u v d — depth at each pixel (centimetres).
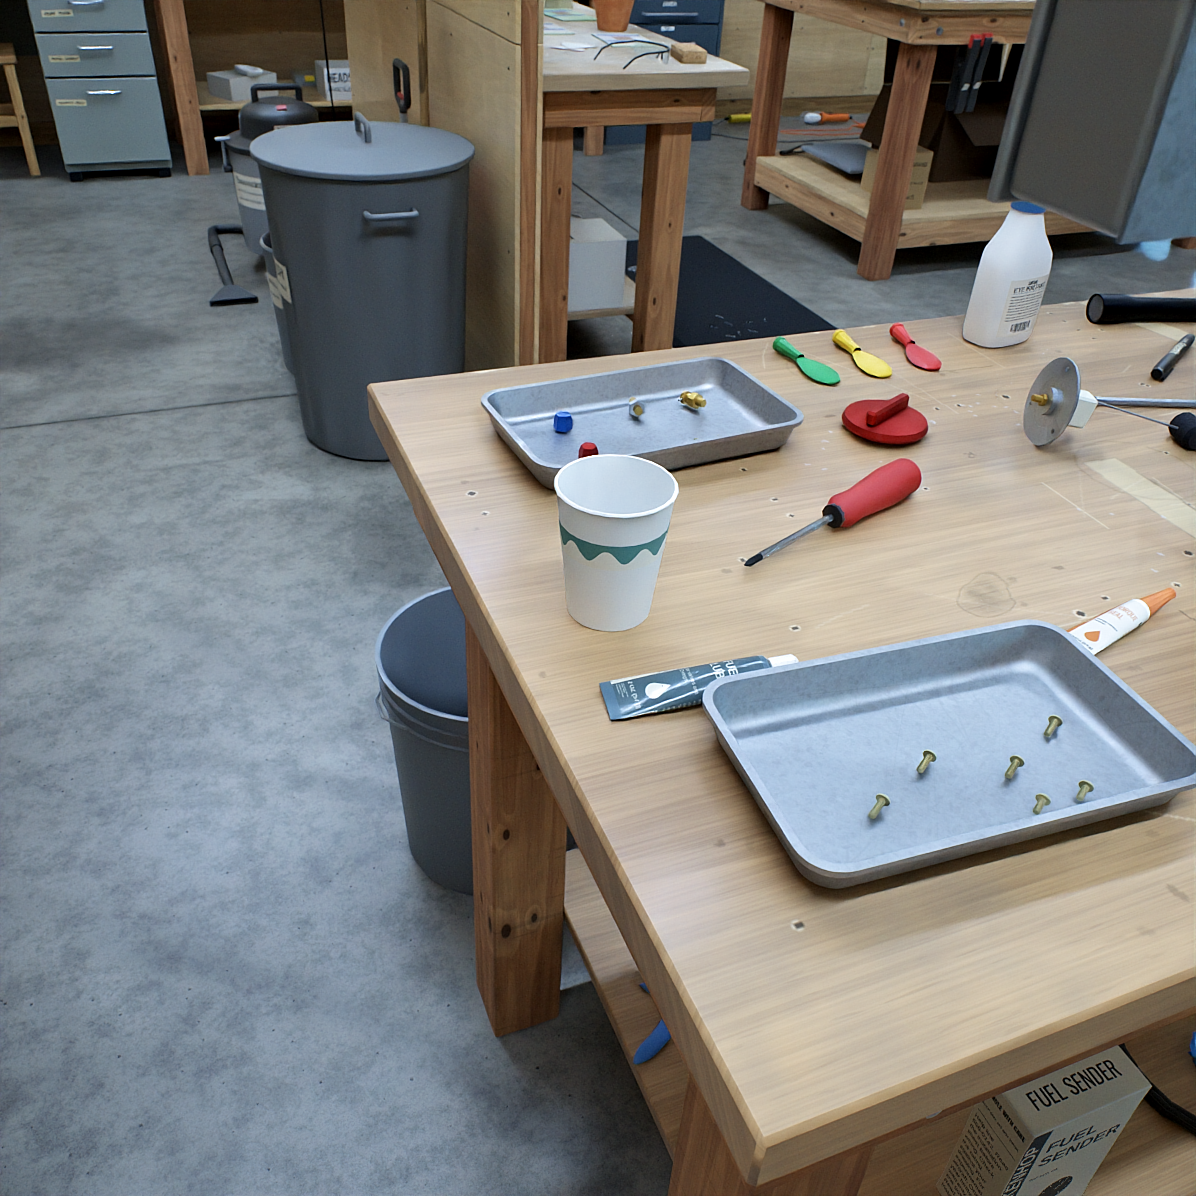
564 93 248.3
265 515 240.0
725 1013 47.1
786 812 56.8
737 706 61.9
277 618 209.3
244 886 156.6
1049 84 30.5
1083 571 77.8
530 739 65.1
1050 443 94.6
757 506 83.3
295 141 233.1
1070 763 60.9
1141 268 417.1
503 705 105.9
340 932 150.9
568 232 271.6
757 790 54.1
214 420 276.4
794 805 57.2
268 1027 138.5
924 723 63.1
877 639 69.9
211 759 177.3
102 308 334.7
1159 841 56.6
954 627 71.4
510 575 74.0
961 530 81.7
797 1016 47.1
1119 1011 49.0
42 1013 138.6
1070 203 30.6
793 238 428.1
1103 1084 92.4
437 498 82.0
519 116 222.4
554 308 282.0
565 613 70.7
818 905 52.1
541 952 131.7
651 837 55.2
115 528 232.8
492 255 254.7
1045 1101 90.8
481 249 262.4
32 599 210.7
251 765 176.6
